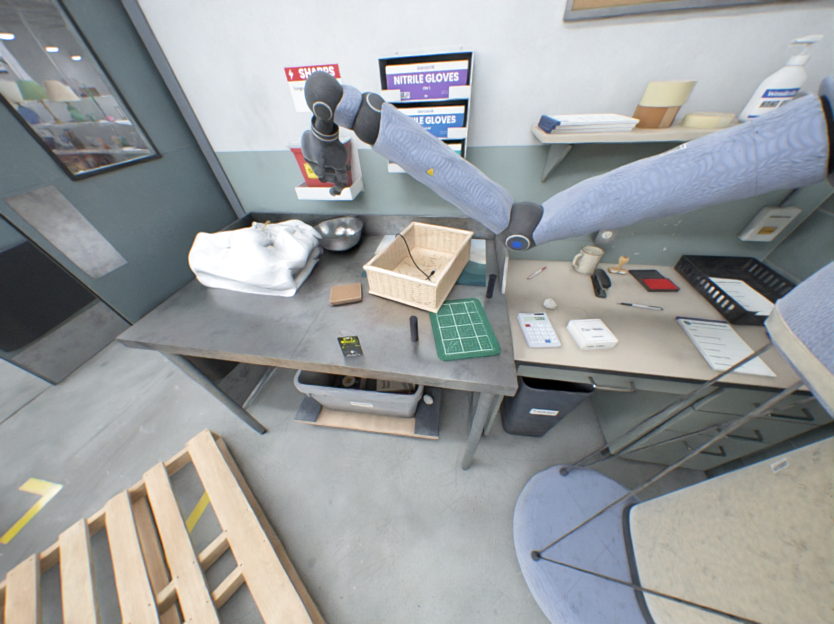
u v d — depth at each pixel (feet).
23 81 10.785
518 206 1.949
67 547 3.281
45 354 5.355
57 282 5.400
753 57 2.232
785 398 2.369
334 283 3.128
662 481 3.810
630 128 2.238
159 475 3.843
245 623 3.002
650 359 2.499
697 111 2.517
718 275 3.373
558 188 3.181
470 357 2.214
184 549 3.210
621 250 3.580
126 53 2.772
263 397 5.152
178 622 2.985
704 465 3.530
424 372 2.137
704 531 2.084
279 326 2.624
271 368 4.678
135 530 3.380
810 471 1.549
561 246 3.685
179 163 3.378
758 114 2.165
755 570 1.701
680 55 2.292
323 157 1.962
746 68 2.280
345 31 2.545
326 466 4.178
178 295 3.103
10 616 2.866
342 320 2.643
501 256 3.020
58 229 2.437
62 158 13.922
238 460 4.309
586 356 2.561
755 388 2.286
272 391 5.242
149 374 5.707
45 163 2.326
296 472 4.135
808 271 2.898
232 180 3.837
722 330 2.682
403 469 4.092
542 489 3.327
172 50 2.882
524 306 3.138
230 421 4.817
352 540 3.494
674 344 2.615
